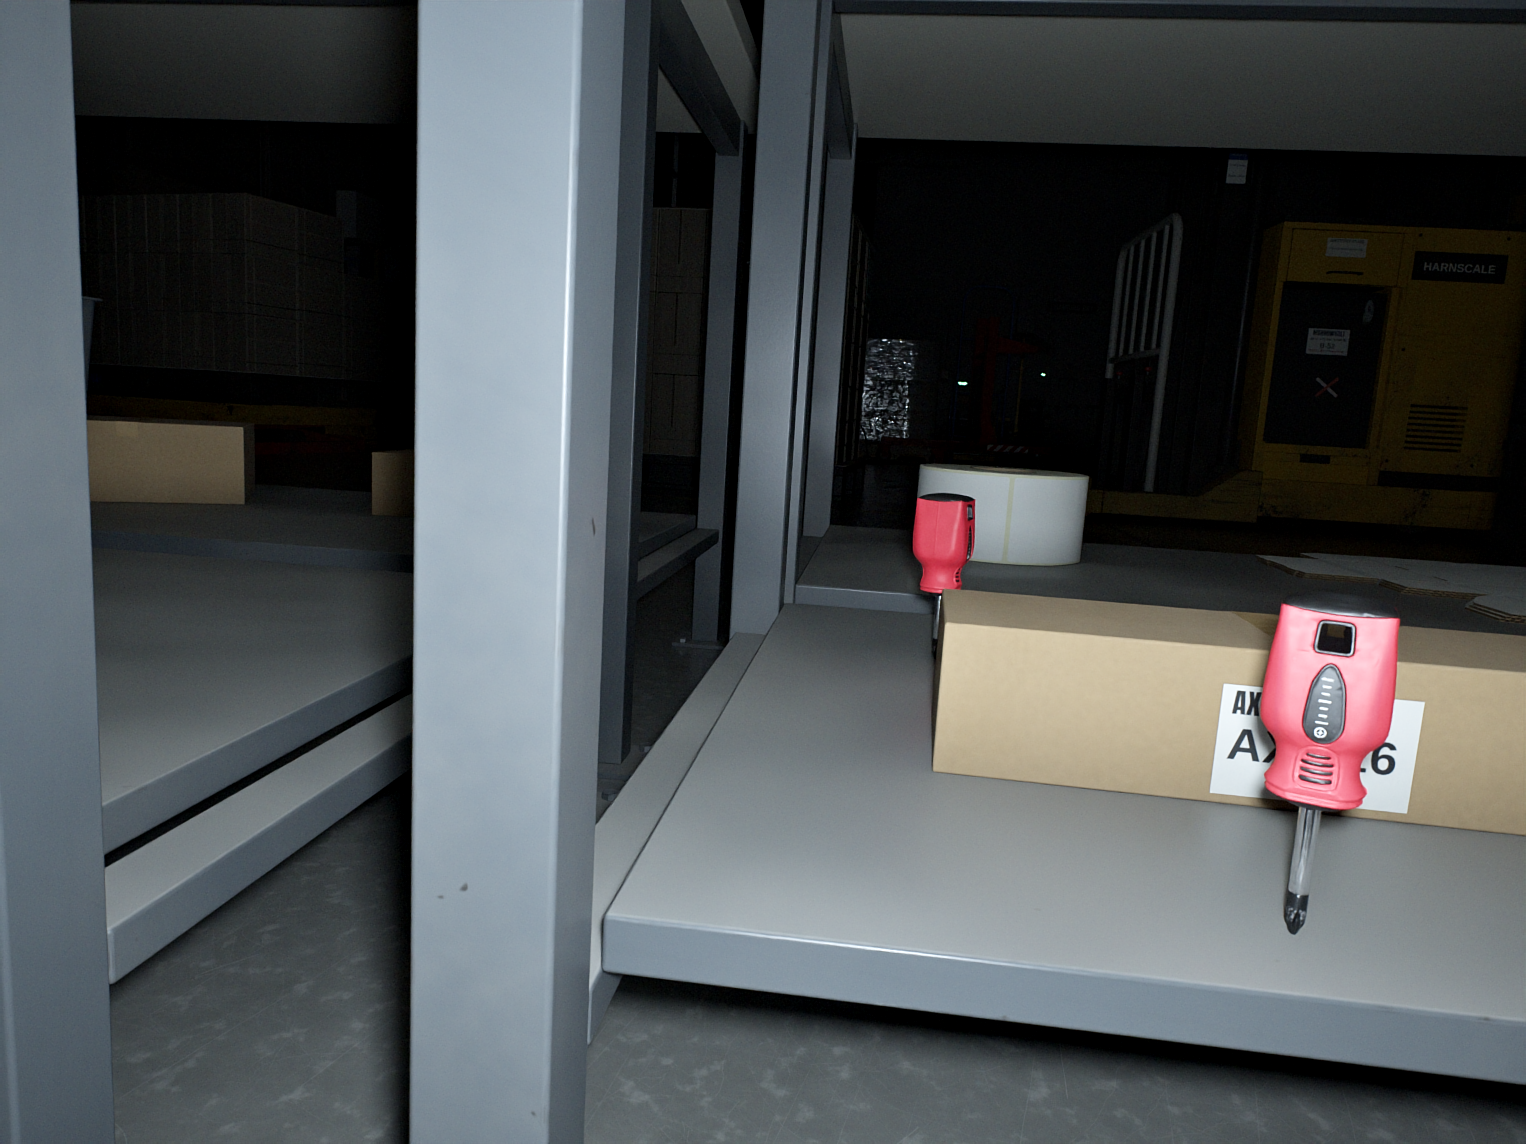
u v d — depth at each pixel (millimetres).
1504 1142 553
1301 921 338
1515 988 315
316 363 5418
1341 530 4510
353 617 730
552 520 259
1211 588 1118
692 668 1459
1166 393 4591
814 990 322
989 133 1482
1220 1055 617
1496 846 428
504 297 252
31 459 294
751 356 821
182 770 431
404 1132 513
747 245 4415
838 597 982
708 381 1546
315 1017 602
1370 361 4228
